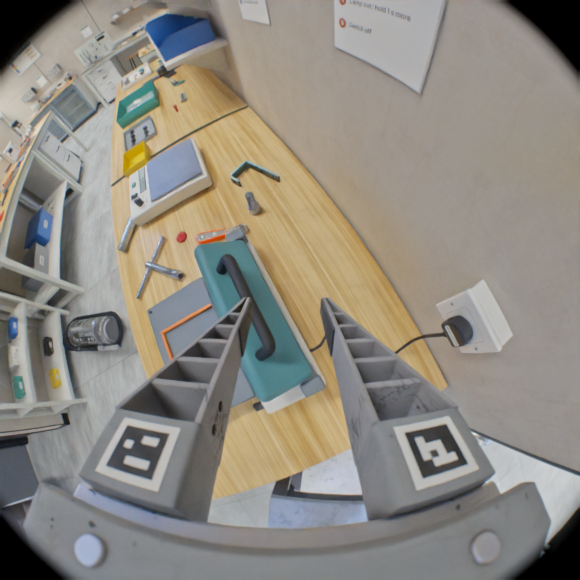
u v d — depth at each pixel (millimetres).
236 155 613
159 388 63
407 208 299
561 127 62
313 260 501
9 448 1054
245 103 692
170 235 566
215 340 88
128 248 577
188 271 531
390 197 323
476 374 298
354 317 461
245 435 424
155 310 449
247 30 328
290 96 401
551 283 128
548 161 87
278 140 611
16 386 849
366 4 114
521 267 158
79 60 1811
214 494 391
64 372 1281
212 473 51
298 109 411
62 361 1307
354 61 198
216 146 637
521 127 93
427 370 415
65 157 1786
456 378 366
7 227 893
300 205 541
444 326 258
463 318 236
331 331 102
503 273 185
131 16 1657
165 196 540
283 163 583
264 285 396
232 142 633
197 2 322
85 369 1435
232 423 433
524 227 138
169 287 527
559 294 122
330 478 835
